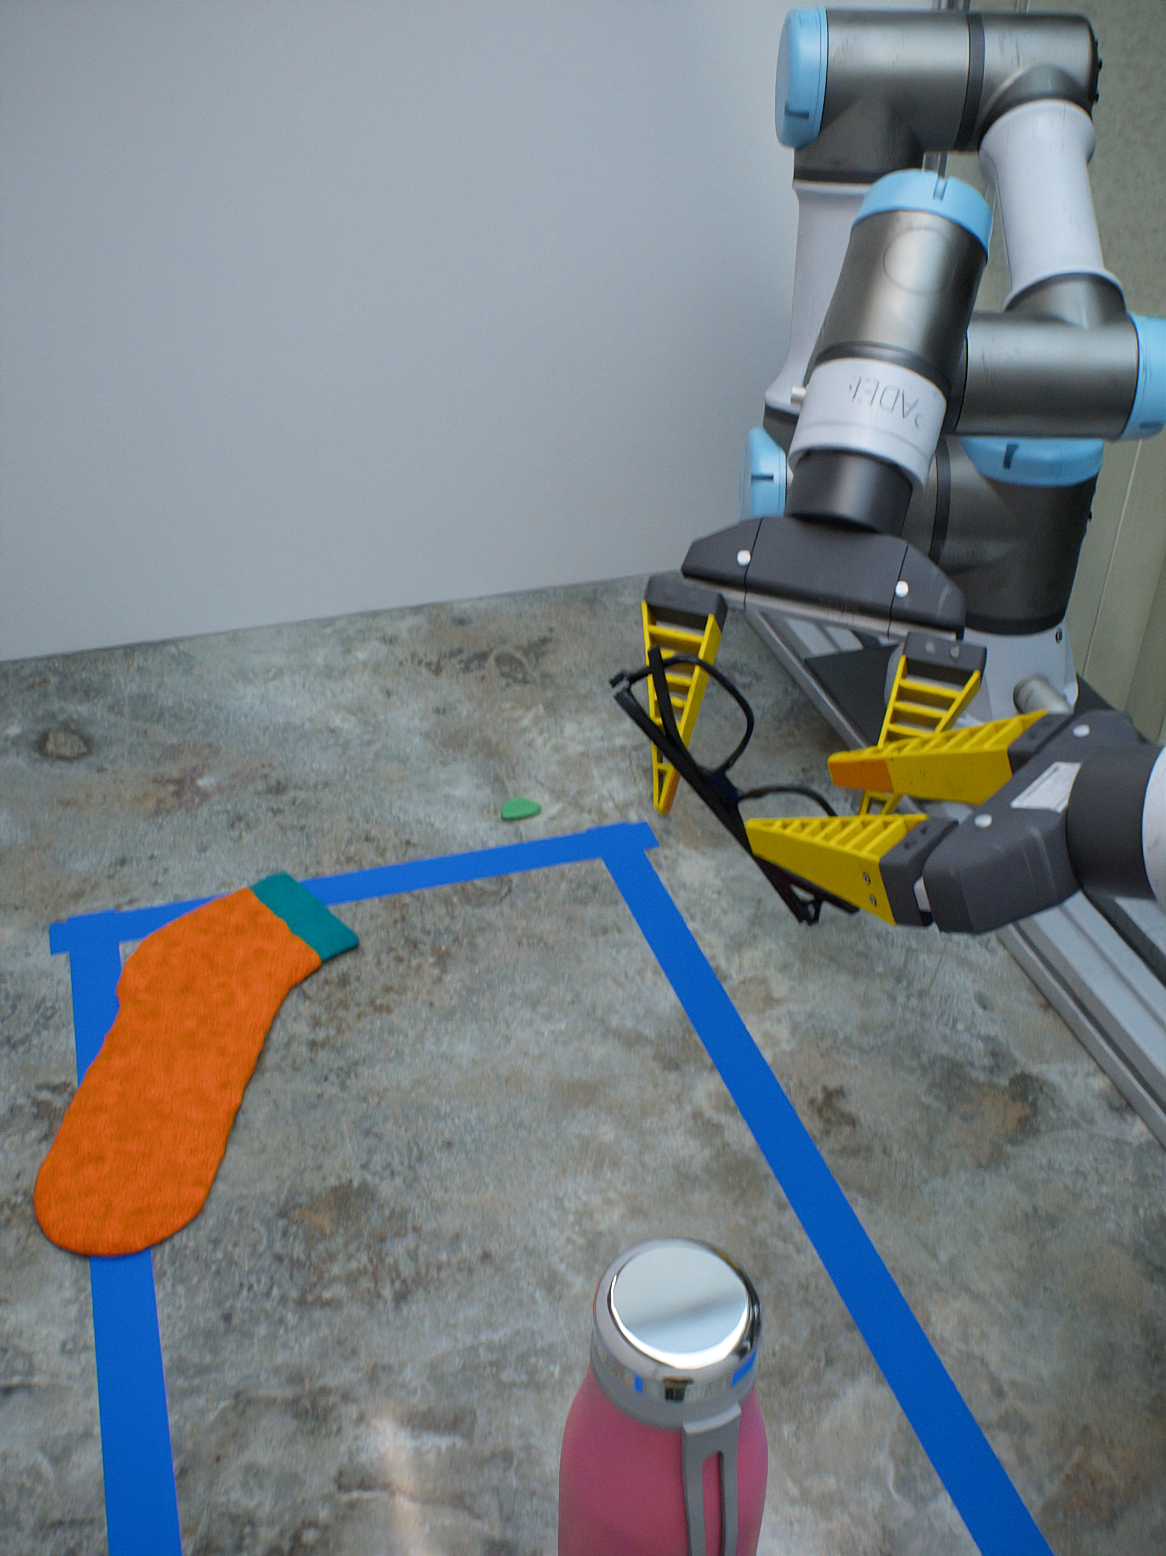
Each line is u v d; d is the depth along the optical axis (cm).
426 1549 64.6
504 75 106.4
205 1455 67.7
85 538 115.9
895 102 87.2
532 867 100.7
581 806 106.2
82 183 102.2
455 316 114.9
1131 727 57.3
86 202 102.9
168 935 93.4
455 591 128.1
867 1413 70.0
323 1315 73.5
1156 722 219.0
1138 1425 69.8
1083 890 97.4
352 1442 68.3
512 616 126.7
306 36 101.3
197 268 107.4
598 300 117.6
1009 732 61.4
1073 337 77.8
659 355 121.7
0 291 104.4
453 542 125.5
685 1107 84.4
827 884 58.6
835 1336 73.1
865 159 88.3
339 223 108.6
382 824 104.1
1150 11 167.9
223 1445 68.1
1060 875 52.7
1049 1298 75.1
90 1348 71.8
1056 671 102.7
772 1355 72.3
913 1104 85.0
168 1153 80.0
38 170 101.0
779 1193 79.9
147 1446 68.0
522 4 104.2
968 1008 91.1
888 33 86.5
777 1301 74.6
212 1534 64.9
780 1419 69.7
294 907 95.8
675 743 66.8
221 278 108.3
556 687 118.2
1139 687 221.5
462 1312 73.8
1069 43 86.5
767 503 95.7
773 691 118.4
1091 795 52.2
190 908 96.8
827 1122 83.8
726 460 128.9
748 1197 79.6
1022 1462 68.2
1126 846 51.2
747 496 98.2
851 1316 74.0
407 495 121.9
